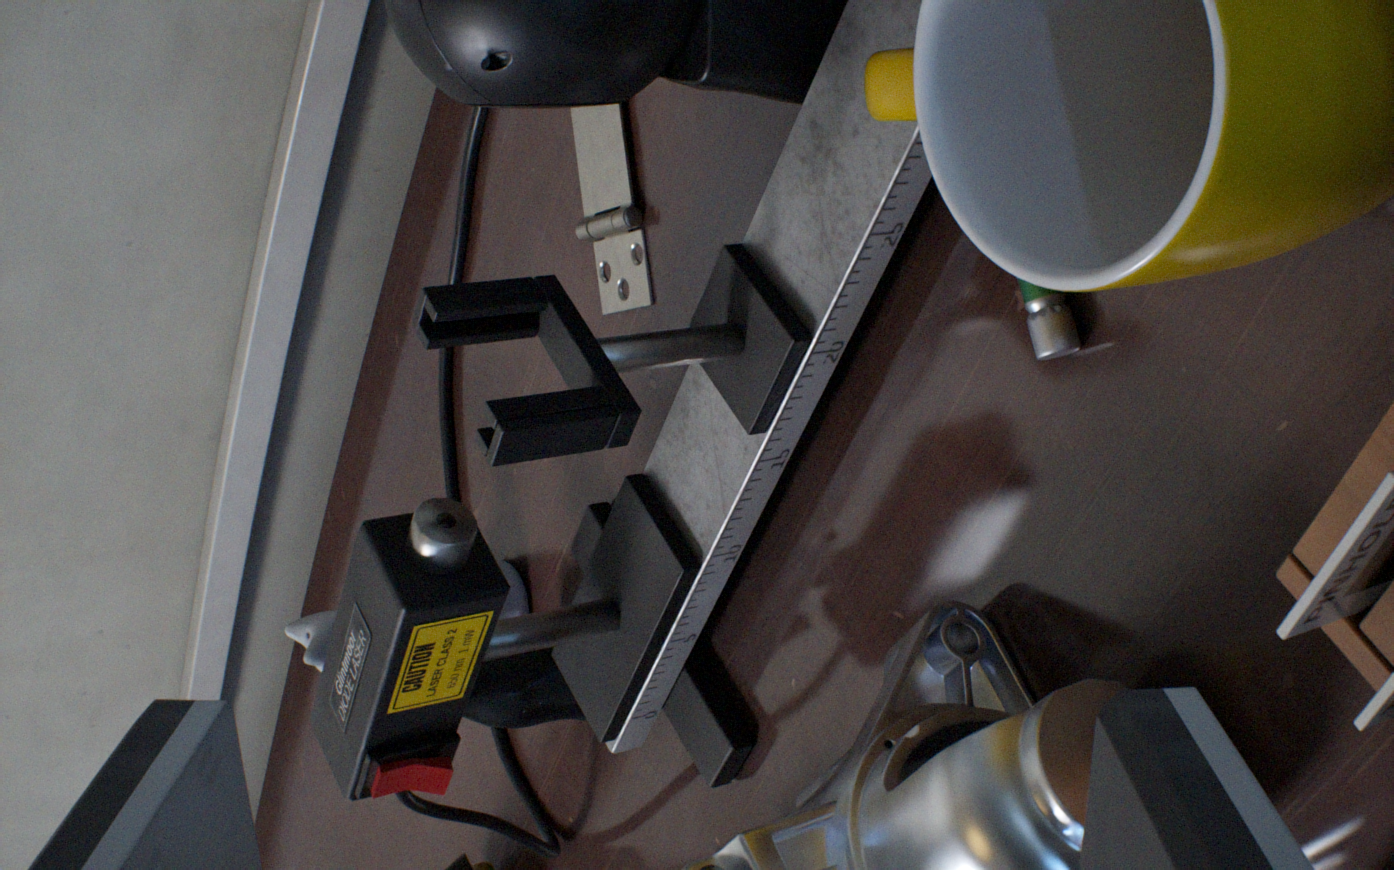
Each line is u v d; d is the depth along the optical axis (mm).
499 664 716
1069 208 375
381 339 899
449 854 921
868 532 576
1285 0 309
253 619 1111
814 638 610
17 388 858
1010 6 371
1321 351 412
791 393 557
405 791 674
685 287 649
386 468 916
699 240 637
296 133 811
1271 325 424
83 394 886
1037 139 382
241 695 1170
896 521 563
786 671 627
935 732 475
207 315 892
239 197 843
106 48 735
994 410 516
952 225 521
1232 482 442
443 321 516
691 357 548
